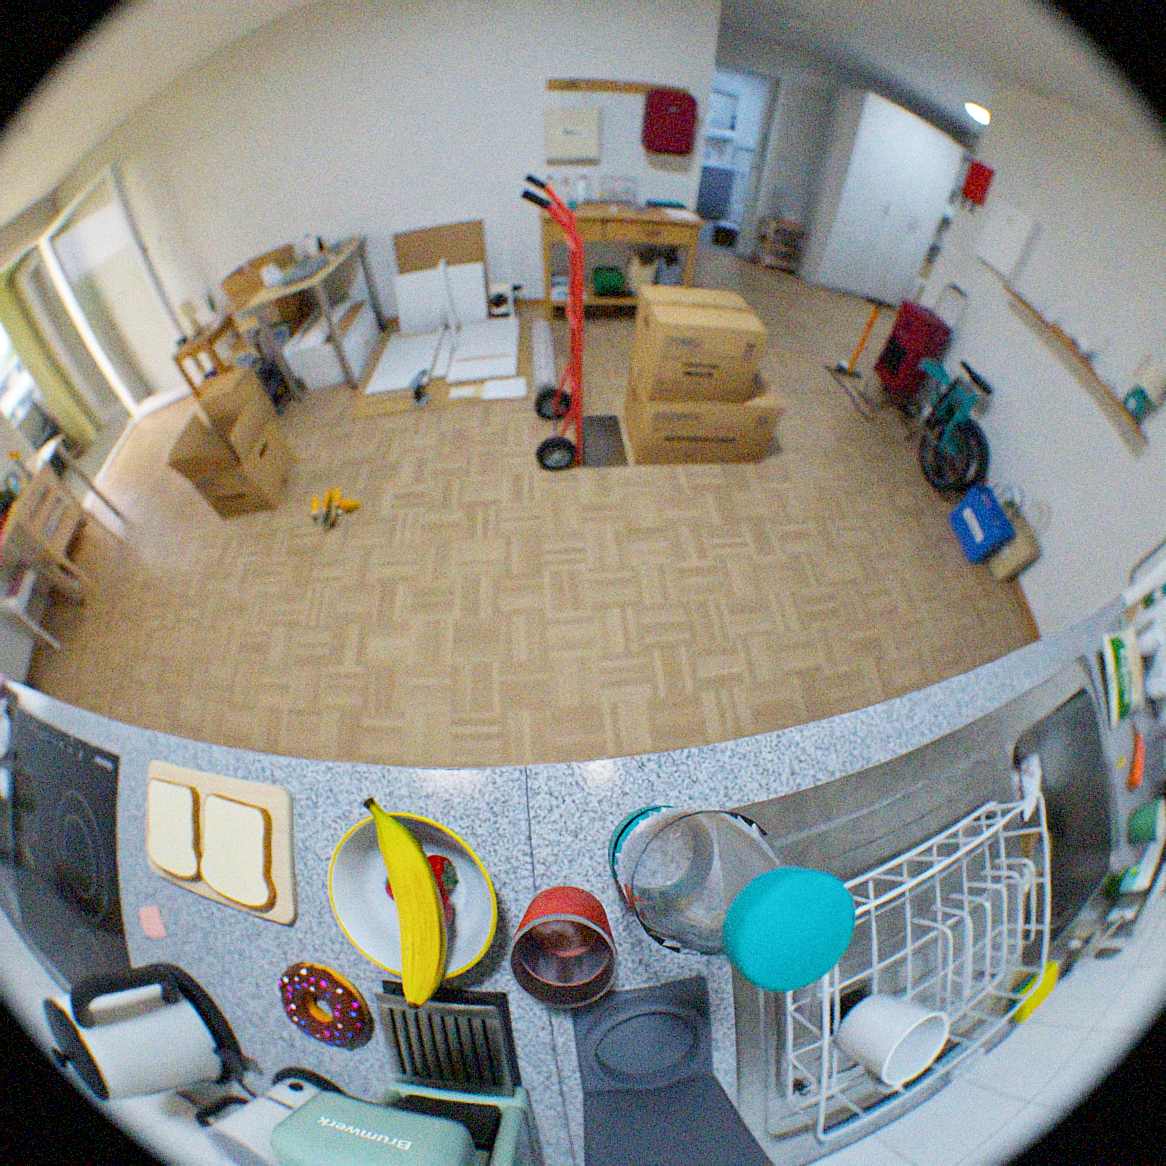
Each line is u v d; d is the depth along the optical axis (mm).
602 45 1051
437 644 1345
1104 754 288
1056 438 1106
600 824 332
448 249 2082
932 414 1632
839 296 3160
